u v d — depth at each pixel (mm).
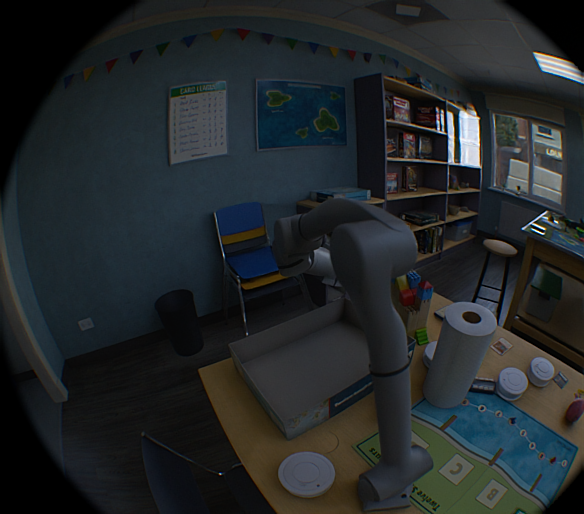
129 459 836
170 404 1317
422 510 292
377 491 270
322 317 839
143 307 1728
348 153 2312
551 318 1500
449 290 2493
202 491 809
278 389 631
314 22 1520
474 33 1184
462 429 460
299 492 347
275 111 1779
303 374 680
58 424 737
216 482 883
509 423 427
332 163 2260
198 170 1658
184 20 954
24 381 814
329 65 1836
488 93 2743
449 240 3444
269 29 1394
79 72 613
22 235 791
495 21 763
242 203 1914
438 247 3061
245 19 1233
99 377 1363
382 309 262
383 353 272
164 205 1602
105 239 1389
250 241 2009
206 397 1418
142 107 1197
